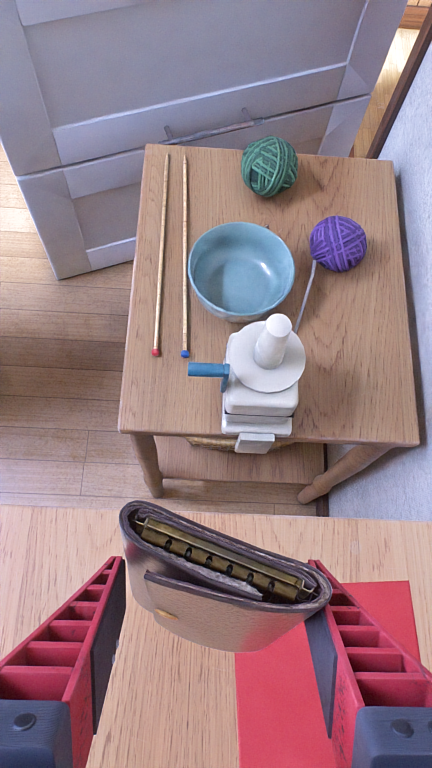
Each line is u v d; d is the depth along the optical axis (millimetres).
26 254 1445
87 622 154
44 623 153
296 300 753
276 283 738
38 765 113
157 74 967
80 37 857
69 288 1419
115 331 1385
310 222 798
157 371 705
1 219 1477
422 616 485
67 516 496
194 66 978
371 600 487
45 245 1273
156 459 899
